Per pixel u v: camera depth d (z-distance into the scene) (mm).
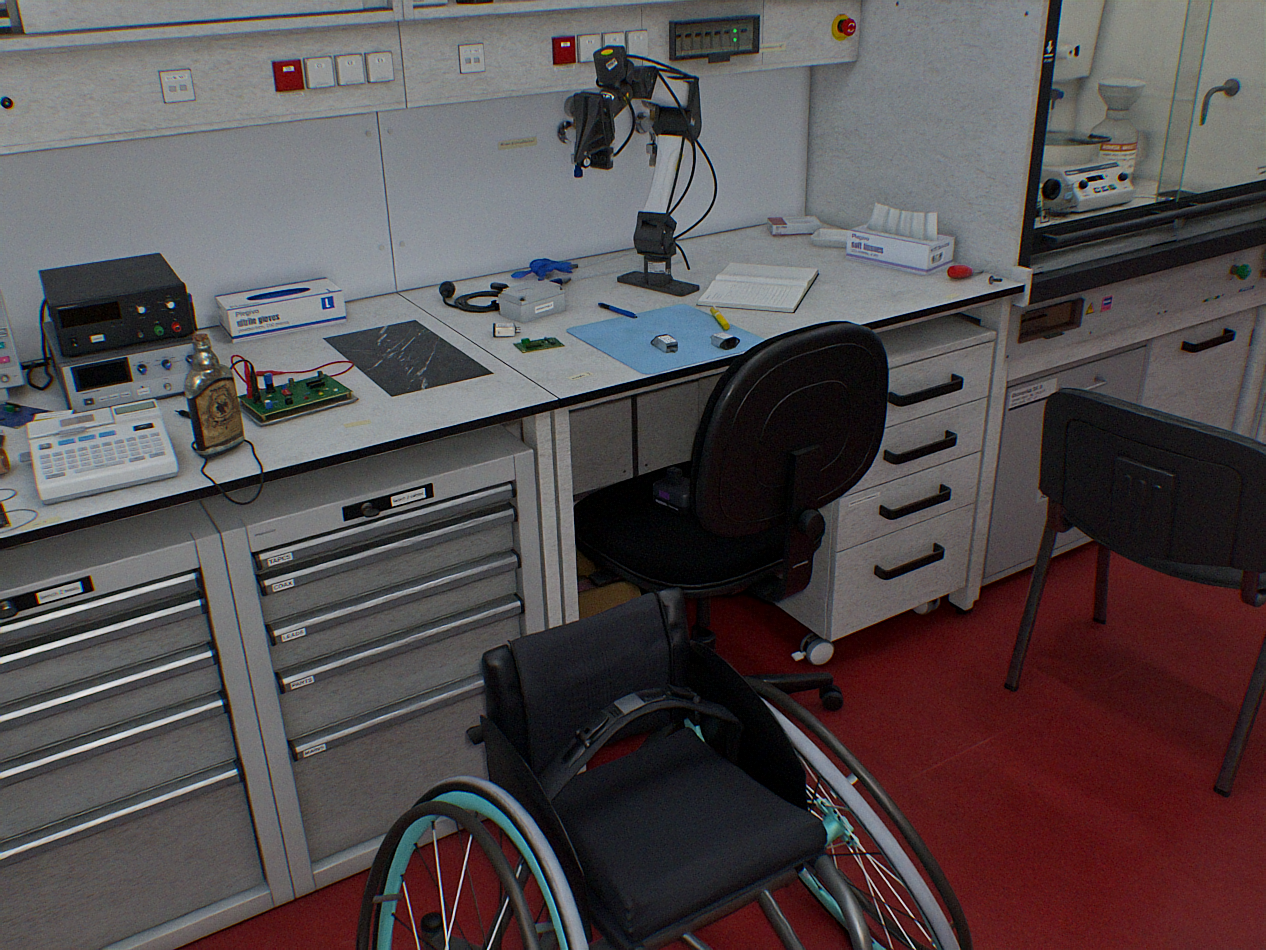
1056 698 2716
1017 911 2144
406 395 2100
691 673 1869
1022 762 2517
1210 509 2179
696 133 2601
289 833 2139
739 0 2661
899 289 2609
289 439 1935
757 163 3076
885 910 2155
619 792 1676
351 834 2248
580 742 1611
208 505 1944
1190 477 2172
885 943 1894
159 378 2086
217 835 2086
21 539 1663
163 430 1852
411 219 2624
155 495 1757
